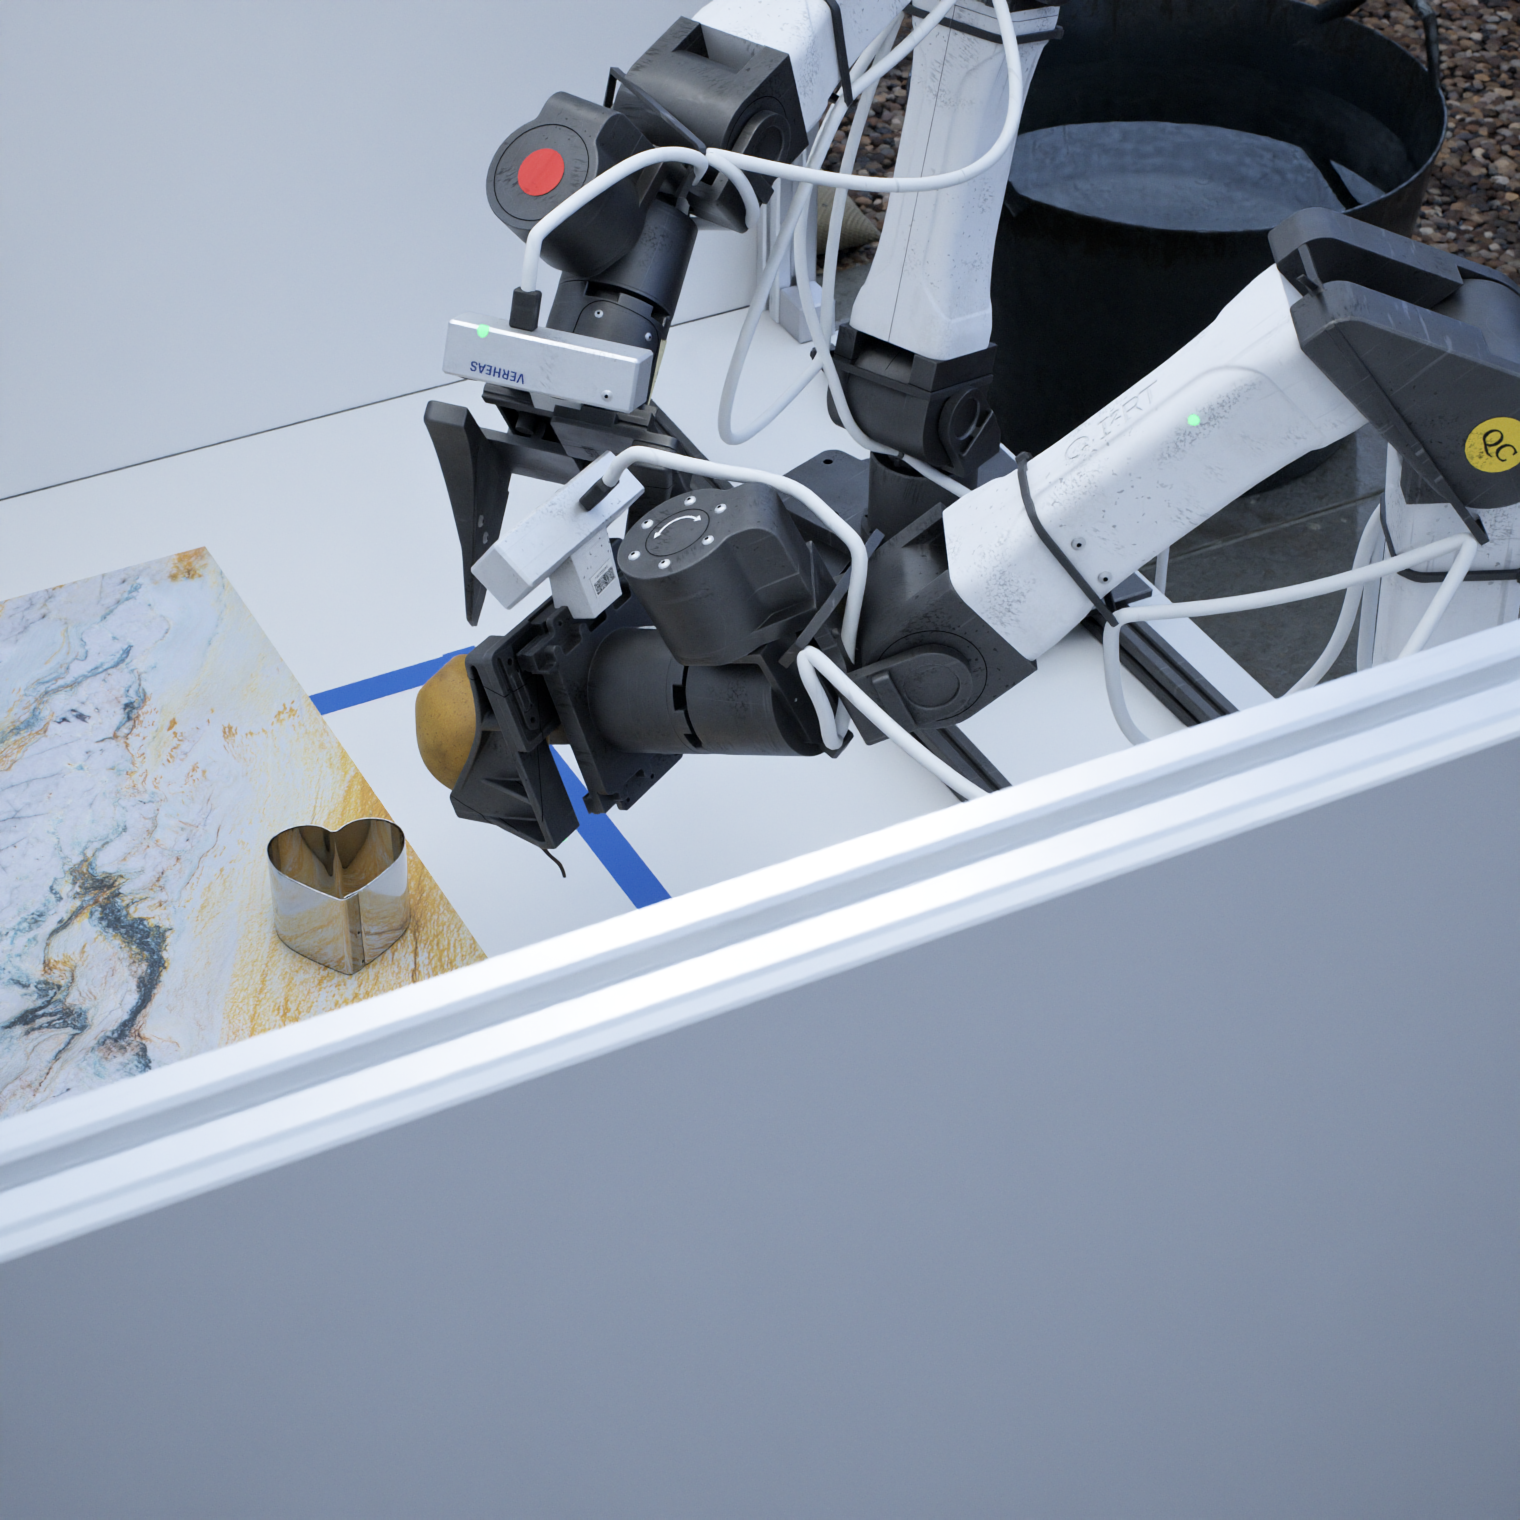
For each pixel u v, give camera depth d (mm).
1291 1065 749
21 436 1977
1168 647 1847
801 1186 690
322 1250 632
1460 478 1314
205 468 2024
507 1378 680
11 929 1681
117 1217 602
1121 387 3427
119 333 1969
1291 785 704
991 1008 687
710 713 1416
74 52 1853
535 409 1508
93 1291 610
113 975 1654
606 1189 662
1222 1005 724
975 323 1797
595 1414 701
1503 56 4396
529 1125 640
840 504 1931
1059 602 1369
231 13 1885
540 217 1477
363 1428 668
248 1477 660
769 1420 732
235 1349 637
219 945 1672
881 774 1787
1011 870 681
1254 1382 819
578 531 1435
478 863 1726
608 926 667
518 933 1682
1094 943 691
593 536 1443
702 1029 648
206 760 1792
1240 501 3545
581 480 1449
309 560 1946
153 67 1881
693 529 1373
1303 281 1274
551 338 1457
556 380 1456
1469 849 735
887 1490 769
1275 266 1330
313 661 1866
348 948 1643
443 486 2010
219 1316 629
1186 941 705
